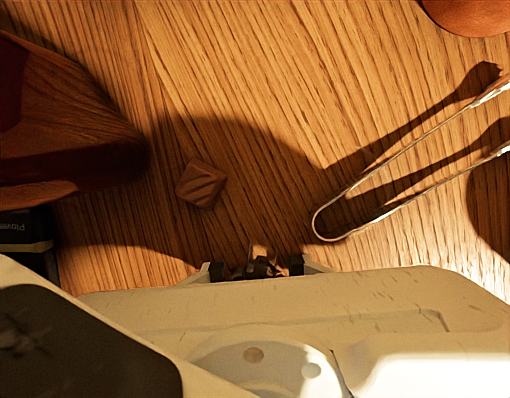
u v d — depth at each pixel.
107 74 0.193
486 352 0.080
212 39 0.183
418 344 0.082
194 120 0.194
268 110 0.188
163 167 0.201
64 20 0.189
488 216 0.188
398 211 0.193
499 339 0.084
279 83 0.185
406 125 0.182
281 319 0.116
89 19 0.187
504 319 0.094
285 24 0.178
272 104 0.187
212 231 0.207
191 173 0.185
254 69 0.184
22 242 0.203
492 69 0.172
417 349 0.081
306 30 0.177
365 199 0.193
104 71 0.193
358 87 0.181
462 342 0.083
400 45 0.174
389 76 0.178
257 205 0.201
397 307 0.116
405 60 0.176
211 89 0.189
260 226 0.203
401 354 0.080
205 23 0.182
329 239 0.183
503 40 0.169
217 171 0.195
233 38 0.182
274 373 0.089
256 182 0.198
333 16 0.175
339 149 0.189
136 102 0.195
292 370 0.089
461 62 0.173
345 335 0.107
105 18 0.186
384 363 0.080
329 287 0.135
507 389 0.081
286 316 0.117
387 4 0.171
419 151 0.185
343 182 0.193
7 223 0.201
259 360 0.090
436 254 0.196
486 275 0.196
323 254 0.203
